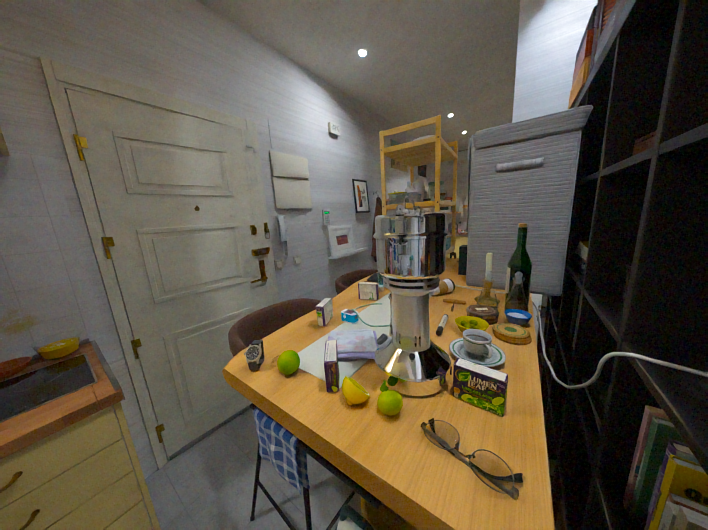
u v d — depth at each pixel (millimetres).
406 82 2381
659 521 369
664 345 418
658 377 352
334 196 2492
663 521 350
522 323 690
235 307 1631
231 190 1537
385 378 484
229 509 1158
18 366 871
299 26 1601
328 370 472
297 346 674
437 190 1214
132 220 1199
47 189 980
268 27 1592
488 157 956
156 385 1335
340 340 662
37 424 638
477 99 2852
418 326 474
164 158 1268
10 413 678
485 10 1566
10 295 925
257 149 1731
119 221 1163
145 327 1276
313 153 2204
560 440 853
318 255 2355
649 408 416
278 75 1843
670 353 404
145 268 1254
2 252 903
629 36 584
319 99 2218
